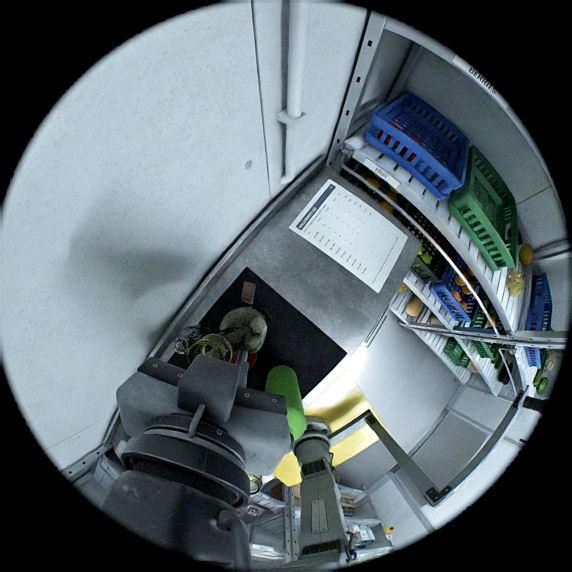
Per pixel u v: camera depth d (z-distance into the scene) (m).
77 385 0.174
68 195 0.074
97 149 0.073
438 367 1.213
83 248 0.117
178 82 0.081
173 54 0.051
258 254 0.450
